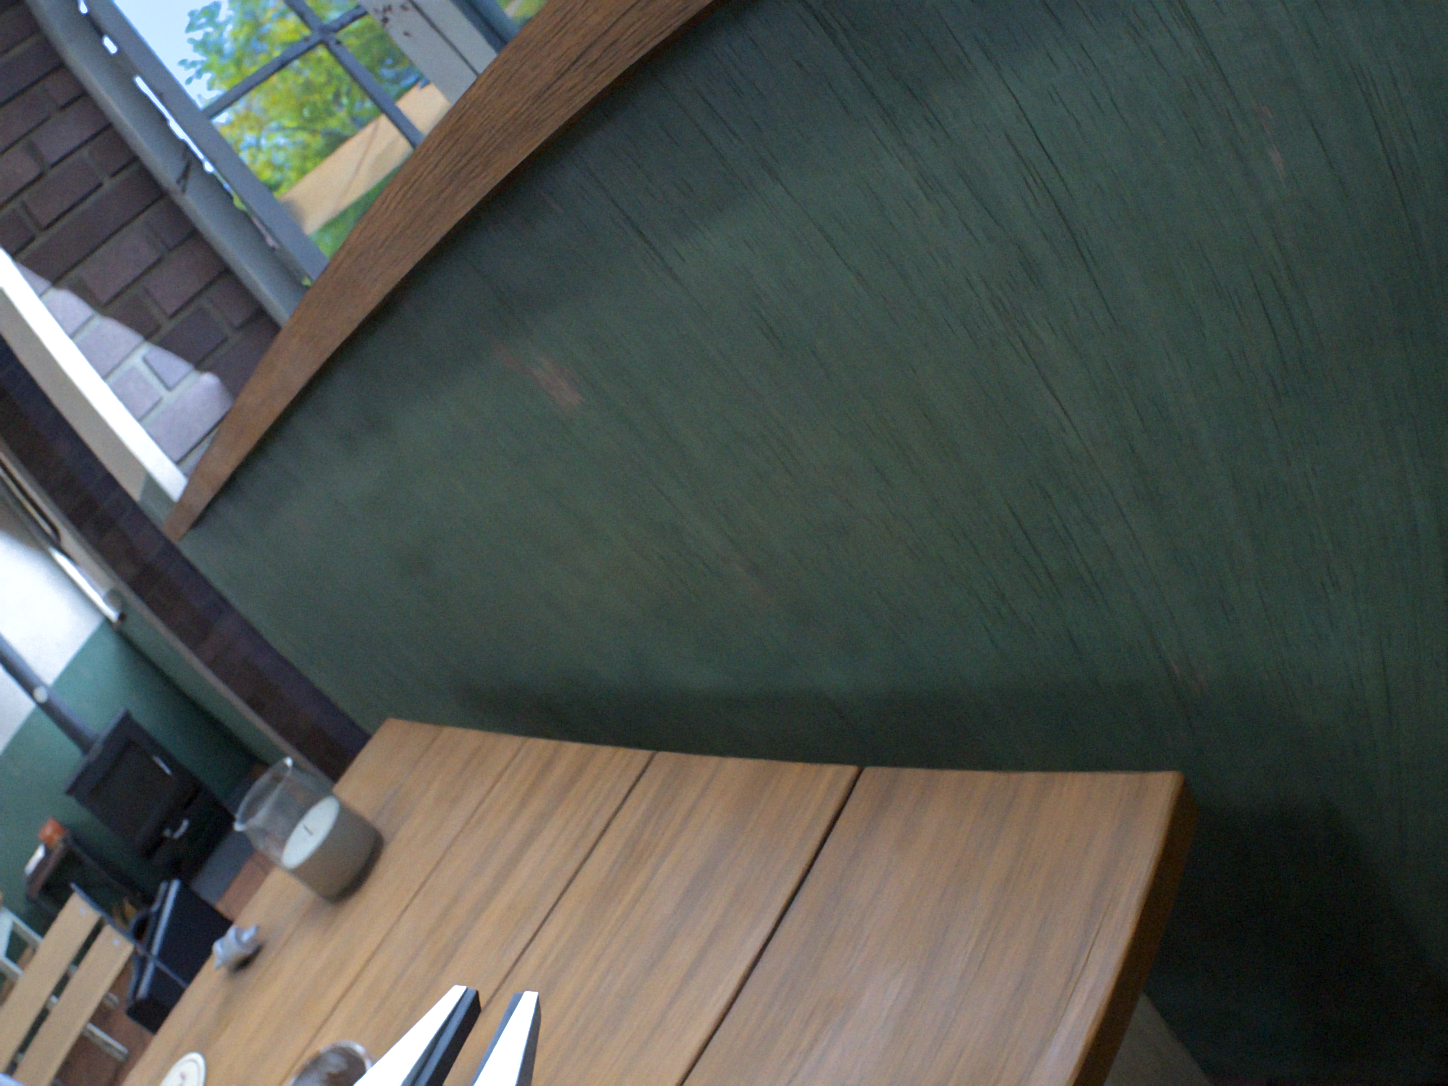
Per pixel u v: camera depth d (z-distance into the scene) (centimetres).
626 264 31.9
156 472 97.4
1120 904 24.5
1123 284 22.3
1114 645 33.1
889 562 36.9
